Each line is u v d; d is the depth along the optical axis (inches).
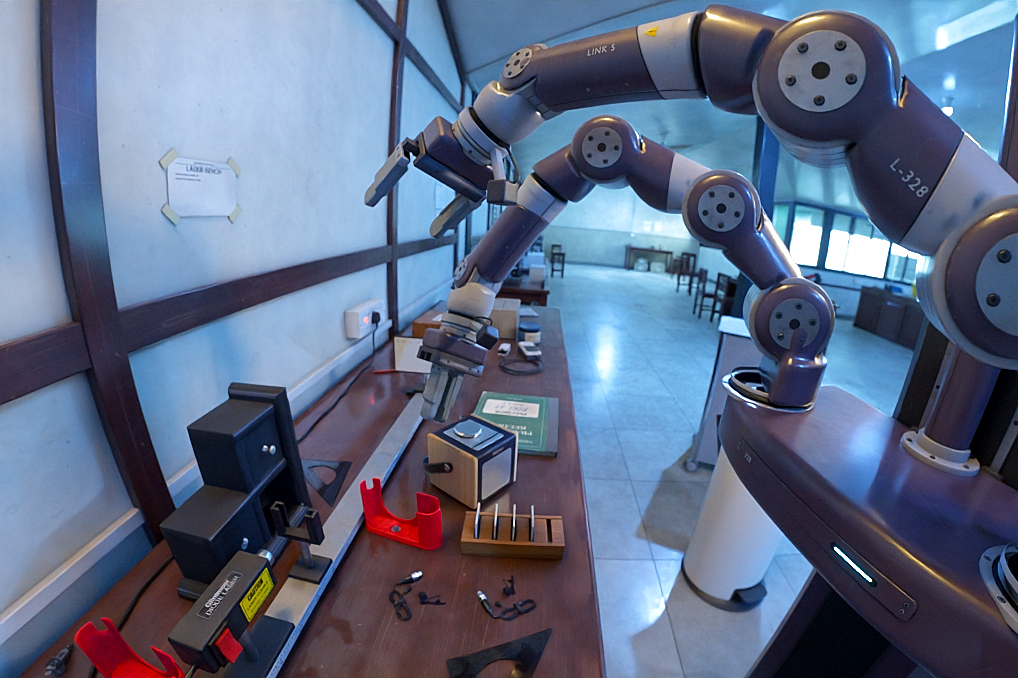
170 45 17.20
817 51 6.85
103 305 15.77
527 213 21.18
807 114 7.48
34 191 11.84
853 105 6.71
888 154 6.59
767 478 14.29
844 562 9.98
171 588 16.27
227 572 12.72
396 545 22.55
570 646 16.82
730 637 46.80
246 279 27.97
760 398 17.81
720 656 44.07
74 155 12.86
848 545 9.96
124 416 17.37
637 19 68.76
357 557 21.19
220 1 19.74
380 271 58.15
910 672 12.69
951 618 6.66
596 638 17.26
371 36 42.74
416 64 58.99
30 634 11.15
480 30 74.93
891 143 6.46
